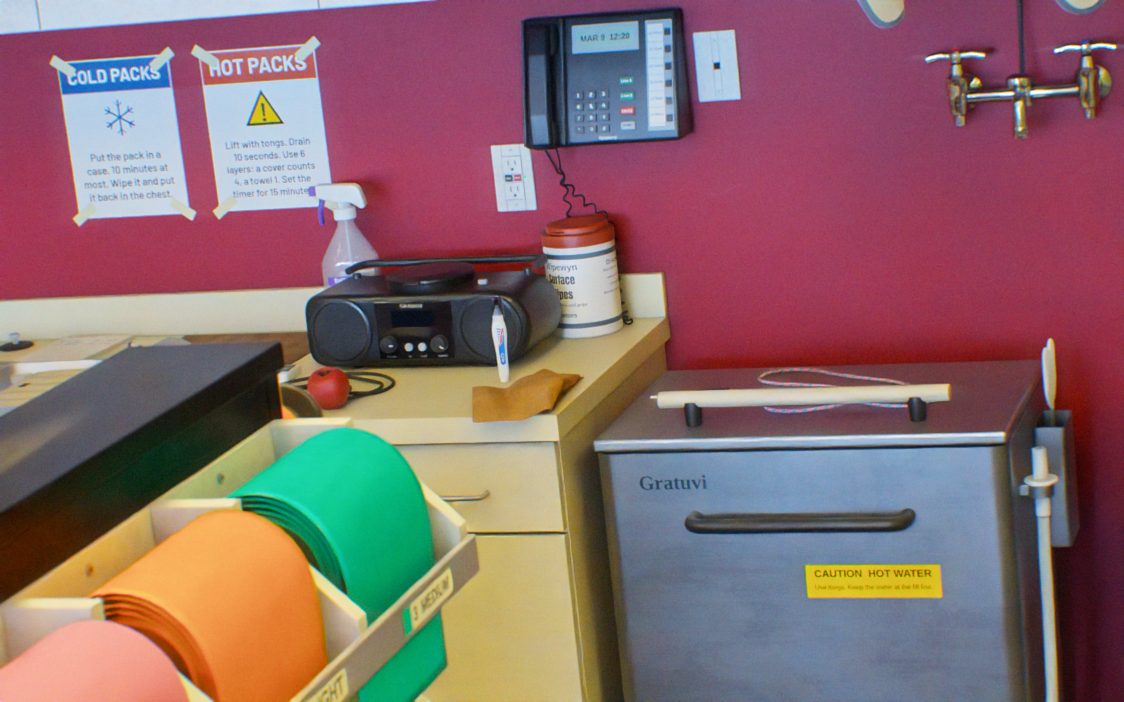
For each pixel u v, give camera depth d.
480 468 3.983
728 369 4.295
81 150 4.755
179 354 1.521
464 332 4.240
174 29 4.644
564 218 4.513
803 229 4.391
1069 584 4.404
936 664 3.874
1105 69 4.176
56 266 4.831
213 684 1.225
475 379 4.184
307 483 1.392
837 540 3.873
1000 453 3.774
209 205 4.708
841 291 4.398
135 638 1.187
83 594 1.296
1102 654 4.417
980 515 3.798
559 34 4.386
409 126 4.557
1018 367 4.107
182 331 4.763
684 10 4.361
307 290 4.668
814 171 4.362
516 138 4.503
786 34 4.319
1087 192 4.236
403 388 4.176
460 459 3.990
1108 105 4.192
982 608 3.832
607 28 4.357
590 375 4.128
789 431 3.882
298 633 1.309
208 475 1.432
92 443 1.335
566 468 3.983
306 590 1.326
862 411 3.949
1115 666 4.415
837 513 3.862
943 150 4.289
